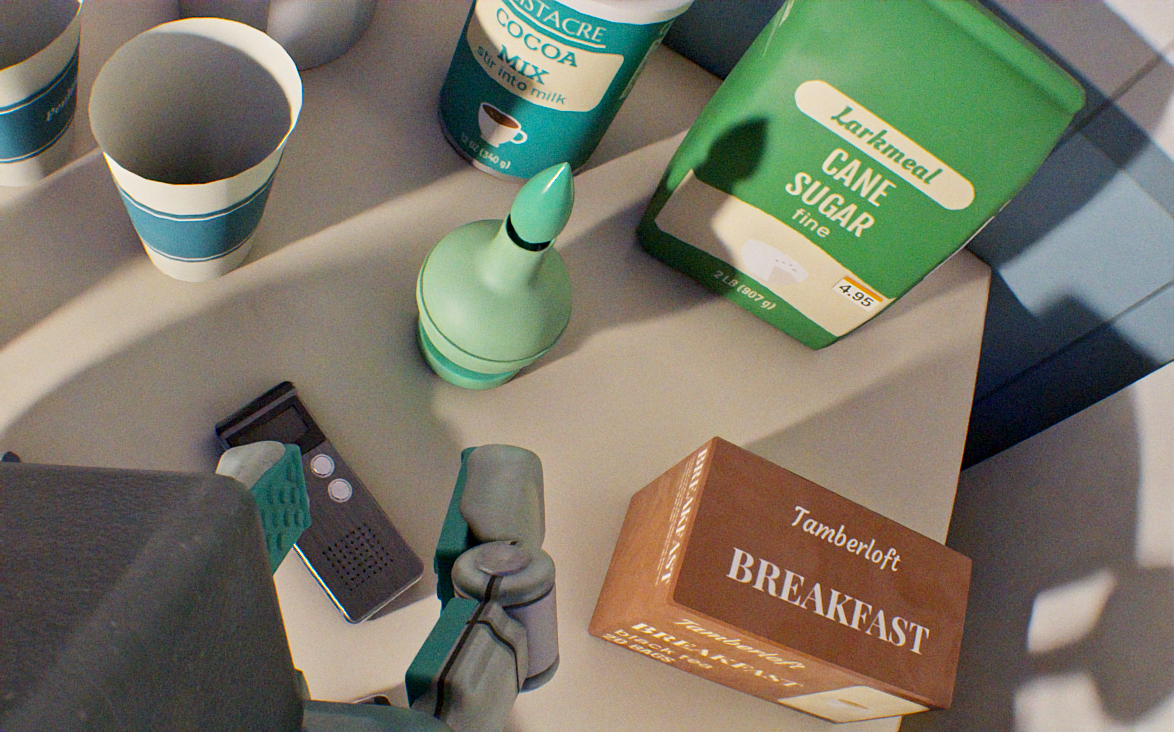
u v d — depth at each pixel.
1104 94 0.416
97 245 0.326
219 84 0.314
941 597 0.321
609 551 0.362
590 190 0.439
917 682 0.301
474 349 0.327
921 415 0.463
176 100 0.312
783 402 0.429
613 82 0.368
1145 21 0.371
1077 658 0.423
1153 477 0.441
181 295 0.334
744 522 0.302
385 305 0.369
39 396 0.293
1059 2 0.388
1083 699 0.400
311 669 0.296
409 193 0.397
